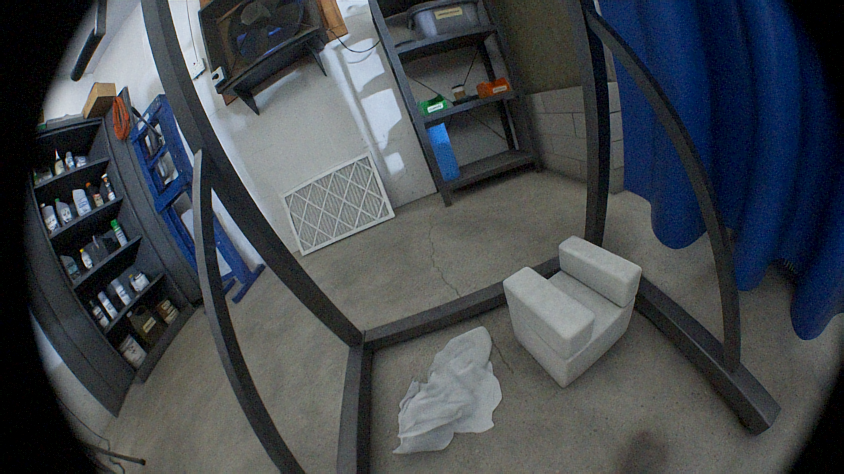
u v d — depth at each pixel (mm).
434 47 955
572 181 956
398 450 281
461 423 317
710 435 119
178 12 504
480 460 256
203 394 468
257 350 634
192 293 1185
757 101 104
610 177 728
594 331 286
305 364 534
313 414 390
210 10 525
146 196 835
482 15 1025
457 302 517
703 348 200
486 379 372
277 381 494
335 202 1271
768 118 91
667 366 249
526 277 353
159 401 423
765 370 112
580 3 208
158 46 105
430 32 846
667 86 231
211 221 210
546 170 1169
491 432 293
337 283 870
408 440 310
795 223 119
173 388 499
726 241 163
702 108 206
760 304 191
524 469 224
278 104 1051
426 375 427
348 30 957
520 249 683
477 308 501
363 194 1270
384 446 310
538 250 649
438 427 311
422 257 832
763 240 146
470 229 891
